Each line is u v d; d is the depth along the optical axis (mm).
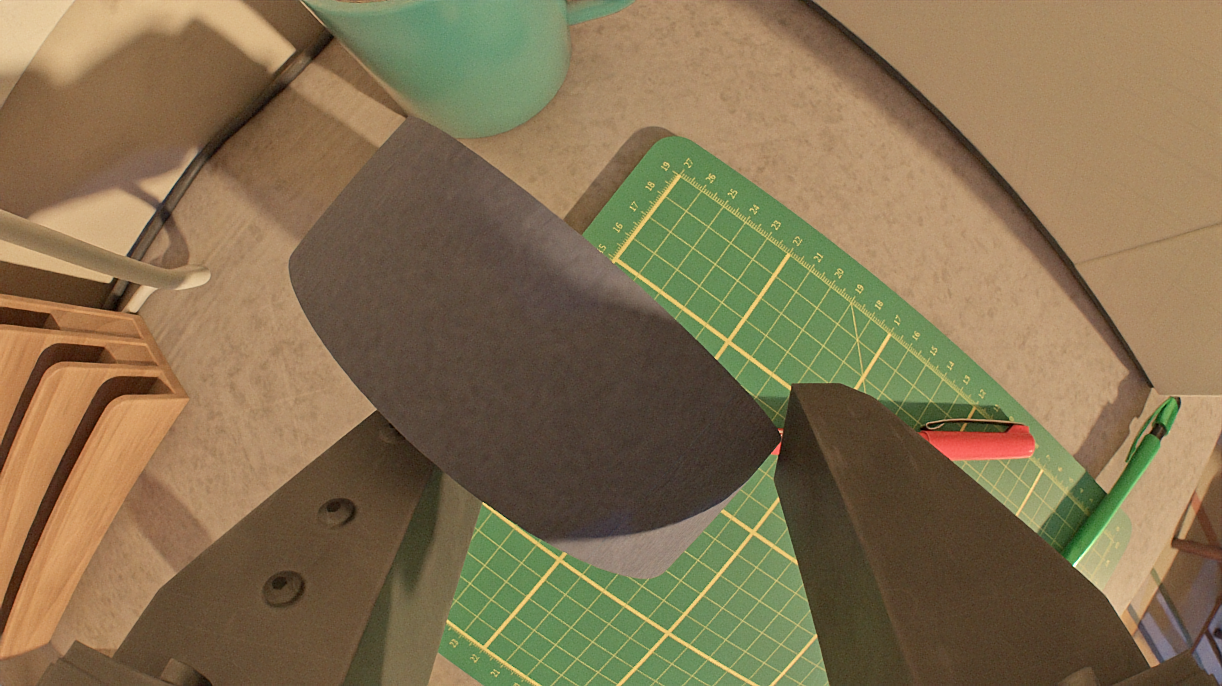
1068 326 184
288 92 213
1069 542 167
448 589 82
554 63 179
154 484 197
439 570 79
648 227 193
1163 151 106
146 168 186
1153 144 108
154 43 148
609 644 178
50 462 154
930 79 177
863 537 63
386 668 56
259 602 54
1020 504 174
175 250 208
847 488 72
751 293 189
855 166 196
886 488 71
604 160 201
